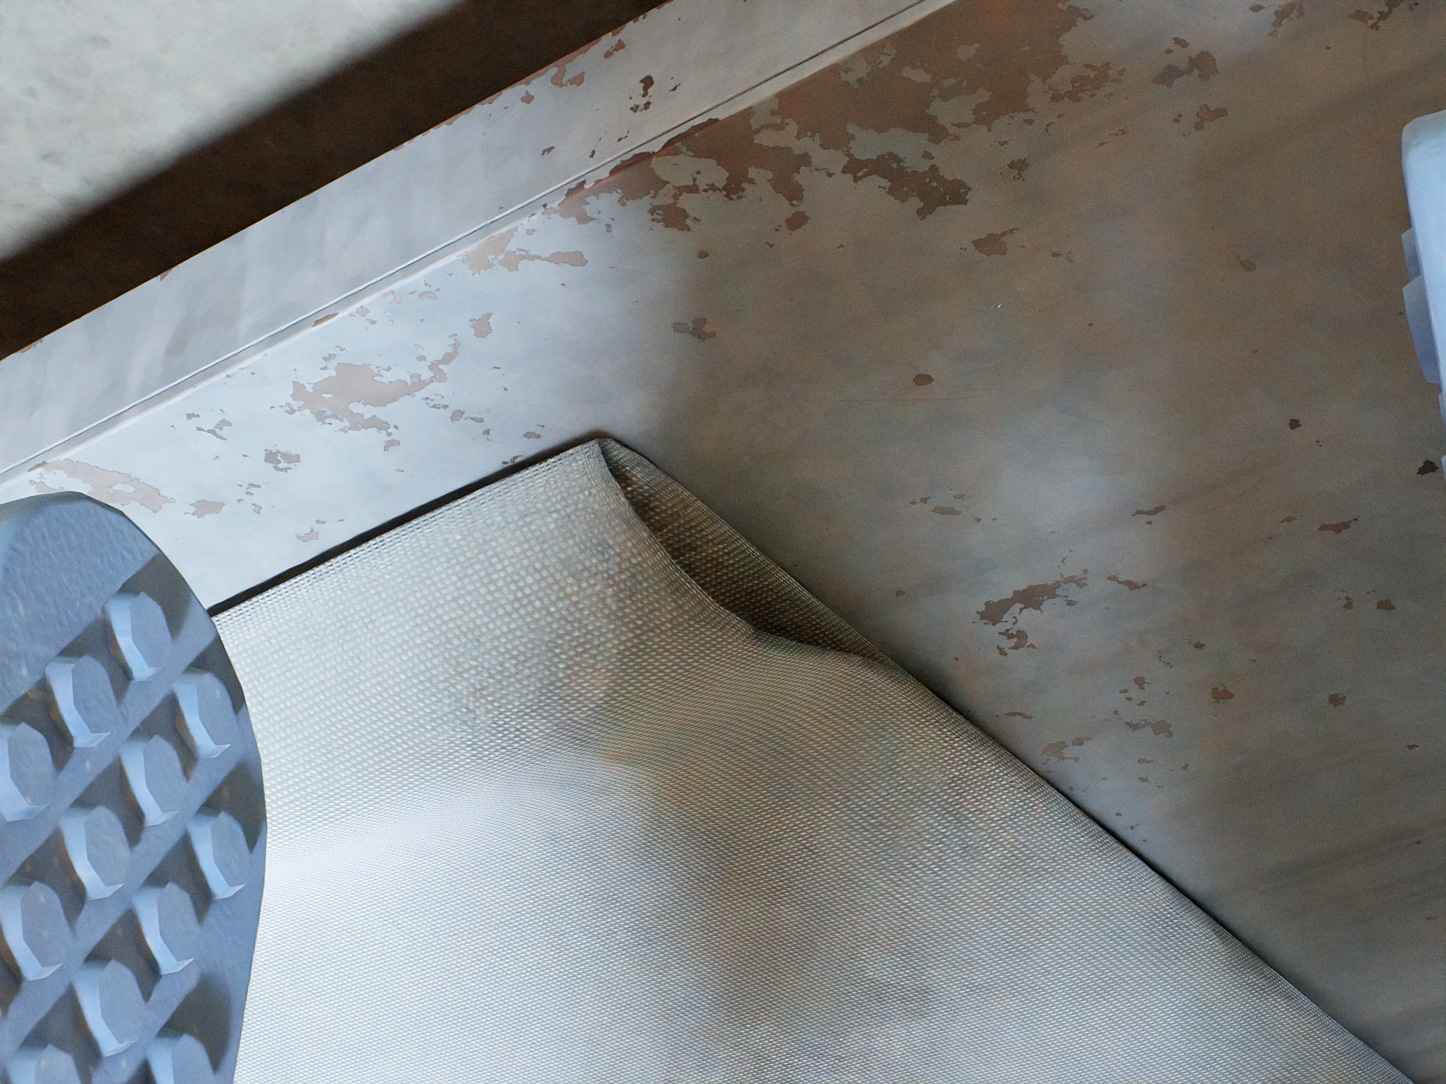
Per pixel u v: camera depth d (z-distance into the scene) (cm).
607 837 65.3
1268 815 65.8
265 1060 74.2
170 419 55.2
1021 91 48.3
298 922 68.6
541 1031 72.8
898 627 60.3
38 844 8.8
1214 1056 73.5
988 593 59.3
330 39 73.6
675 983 70.8
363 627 57.4
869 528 57.7
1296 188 50.1
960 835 65.5
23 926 8.5
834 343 53.3
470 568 56.1
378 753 59.2
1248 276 51.8
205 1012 9.5
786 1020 72.3
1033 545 58.0
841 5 48.5
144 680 9.6
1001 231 51.0
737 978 70.6
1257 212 50.5
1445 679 61.5
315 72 74.5
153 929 9.2
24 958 8.5
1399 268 51.6
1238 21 47.1
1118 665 61.3
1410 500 56.8
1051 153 49.5
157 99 75.3
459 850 65.6
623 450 55.4
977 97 48.5
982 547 58.1
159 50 73.9
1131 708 62.5
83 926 9.0
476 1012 72.1
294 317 53.7
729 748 61.9
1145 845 66.9
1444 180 7.7
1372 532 57.6
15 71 74.6
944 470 56.2
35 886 8.6
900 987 70.8
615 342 53.4
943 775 63.7
